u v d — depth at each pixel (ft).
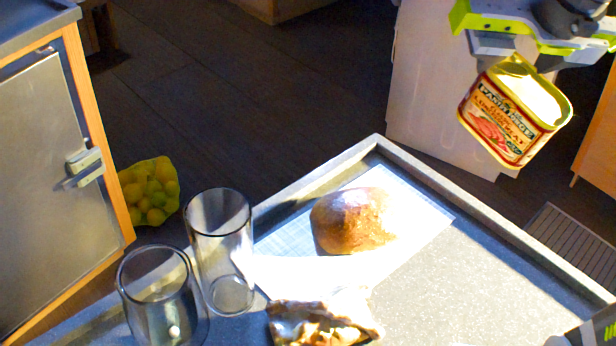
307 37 9.565
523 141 1.595
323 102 8.038
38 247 4.481
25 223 4.245
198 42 9.420
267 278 2.026
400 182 2.429
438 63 6.226
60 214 4.552
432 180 2.382
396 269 2.065
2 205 3.962
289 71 8.689
